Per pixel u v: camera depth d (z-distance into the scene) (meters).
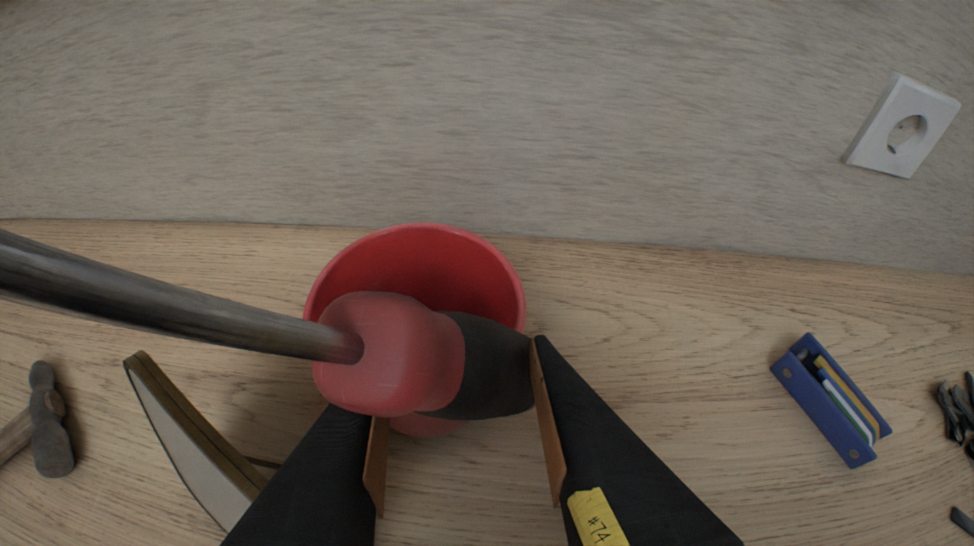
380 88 0.261
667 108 0.266
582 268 0.349
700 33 0.222
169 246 0.335
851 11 0.193
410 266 0.255
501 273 0.228
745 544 0.223
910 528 0.218
